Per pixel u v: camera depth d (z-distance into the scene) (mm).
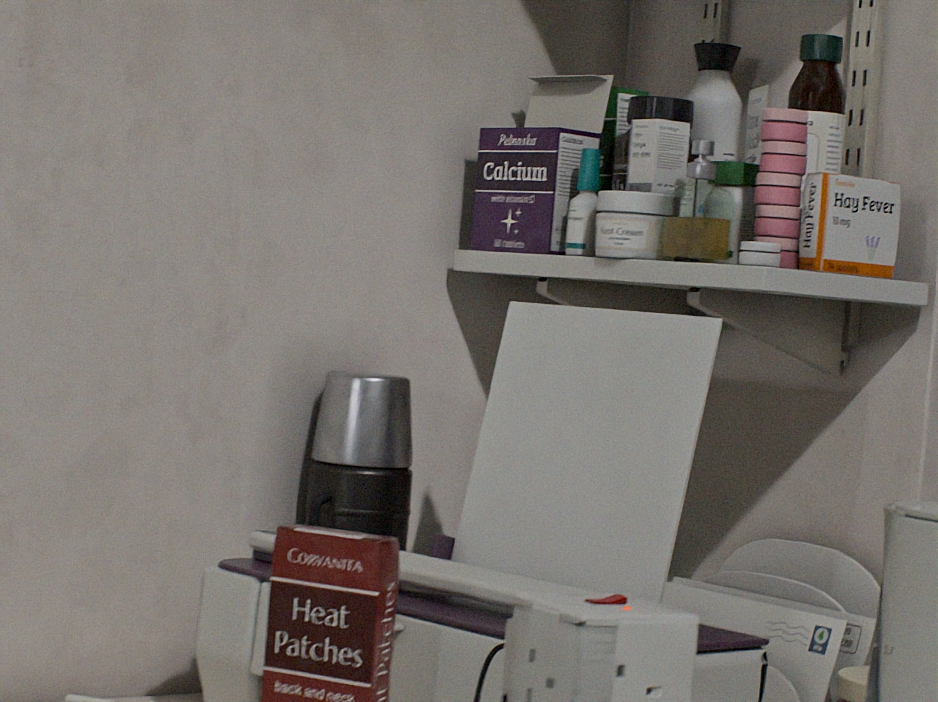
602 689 1163
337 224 1779
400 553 1539
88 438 1644
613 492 1535
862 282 1629
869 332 1742
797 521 1791
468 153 1863
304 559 1351
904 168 1722
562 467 1575
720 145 1799
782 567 1777
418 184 1830
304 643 1350
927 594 1134
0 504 1600
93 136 1628
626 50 1973
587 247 1728
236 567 1557
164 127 1667
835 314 1739
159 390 1681
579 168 1739
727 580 1778
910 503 1172
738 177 1664
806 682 1644
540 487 1586
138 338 1666
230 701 1563
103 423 1651
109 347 1650
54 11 1600
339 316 1787
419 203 1832
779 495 1808
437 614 1404
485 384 1893
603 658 1162
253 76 1716
